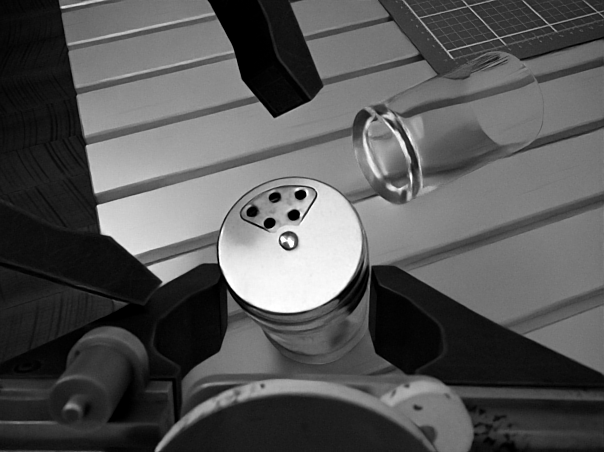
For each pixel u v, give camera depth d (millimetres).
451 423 85
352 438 70
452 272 304
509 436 98
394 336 162
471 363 117
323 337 190
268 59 179
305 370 271
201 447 71
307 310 155
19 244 125
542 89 394
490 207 331
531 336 280
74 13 460
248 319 301
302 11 457
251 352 277
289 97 188
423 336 146
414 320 151
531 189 339
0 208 123
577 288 297
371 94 394
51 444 101
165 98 394
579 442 98
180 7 463
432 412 84
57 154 1351
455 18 444
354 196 344
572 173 346
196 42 434
